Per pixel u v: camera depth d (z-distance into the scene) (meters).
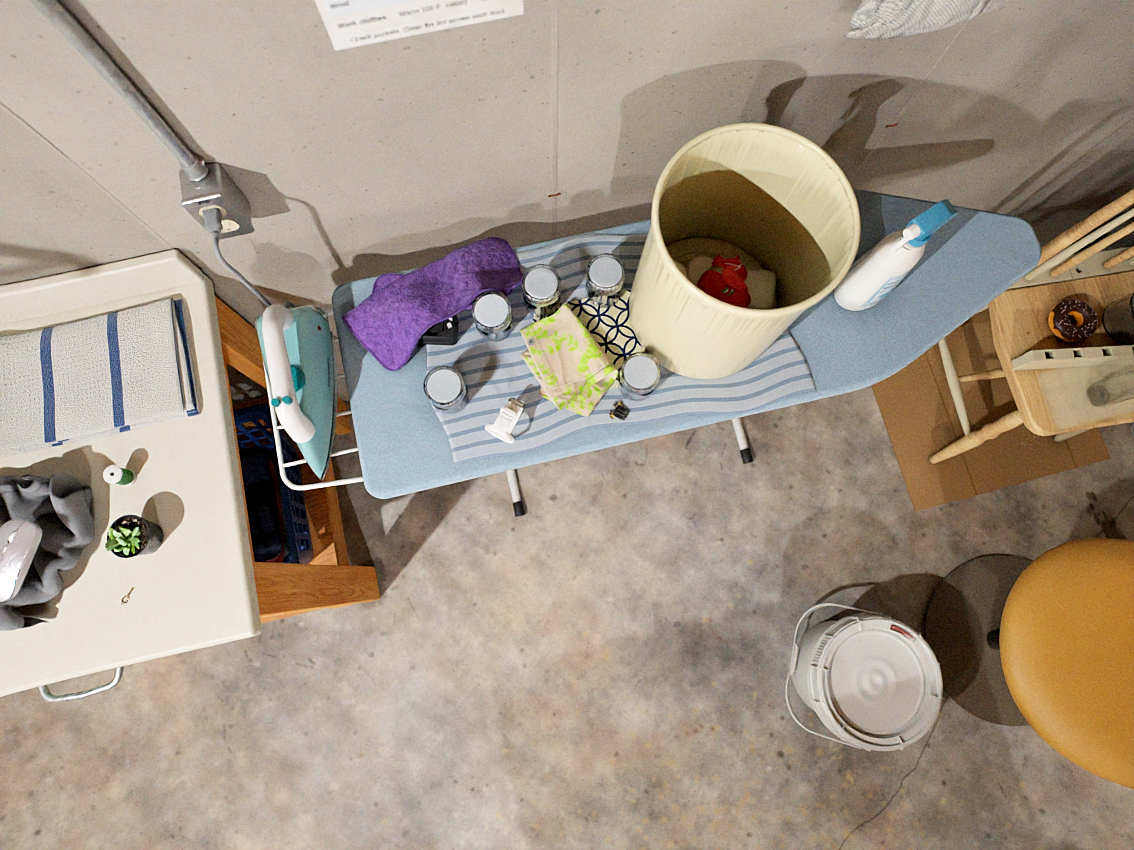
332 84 0.849
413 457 1.128
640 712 1.900
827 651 1.678
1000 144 1.422
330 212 1.112
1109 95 1.339
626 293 1.186
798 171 0.959
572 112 1.009
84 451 1.122
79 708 1.884
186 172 0.911
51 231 0.991
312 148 0.954
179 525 1.101
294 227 1.129
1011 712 1.893
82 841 1.821
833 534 2.005
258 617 1.097
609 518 2.006
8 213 0.936
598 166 1.161
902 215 1.226
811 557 1.991
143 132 0.850
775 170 0.984
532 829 1.838
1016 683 1.518
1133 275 1.689
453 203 1.167
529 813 1.846
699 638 1.942
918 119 1.251
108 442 1.126
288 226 1.122
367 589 1.840
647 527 2.002
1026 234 1.222
